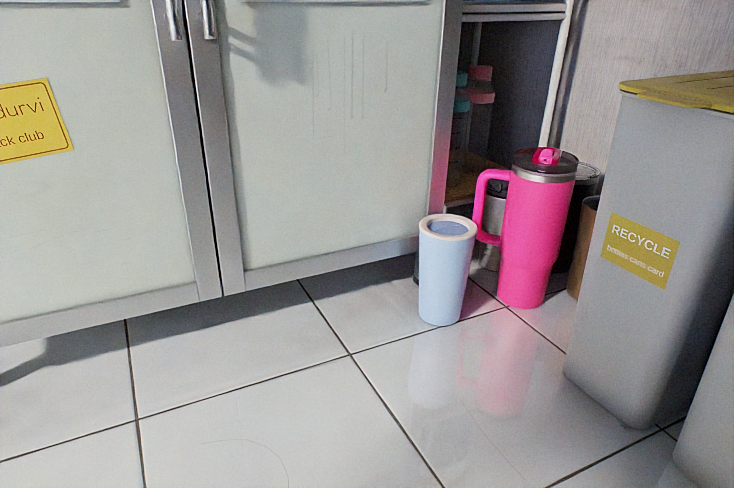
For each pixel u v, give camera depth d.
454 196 0.976
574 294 0.899
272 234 0.735
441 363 0.748
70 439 0.616
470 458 0.600
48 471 0.576
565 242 0.945
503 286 0.877
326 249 0.788
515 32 1.114
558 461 0.598
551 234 0.797
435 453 0.605
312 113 0.683
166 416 0.650
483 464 0.592
